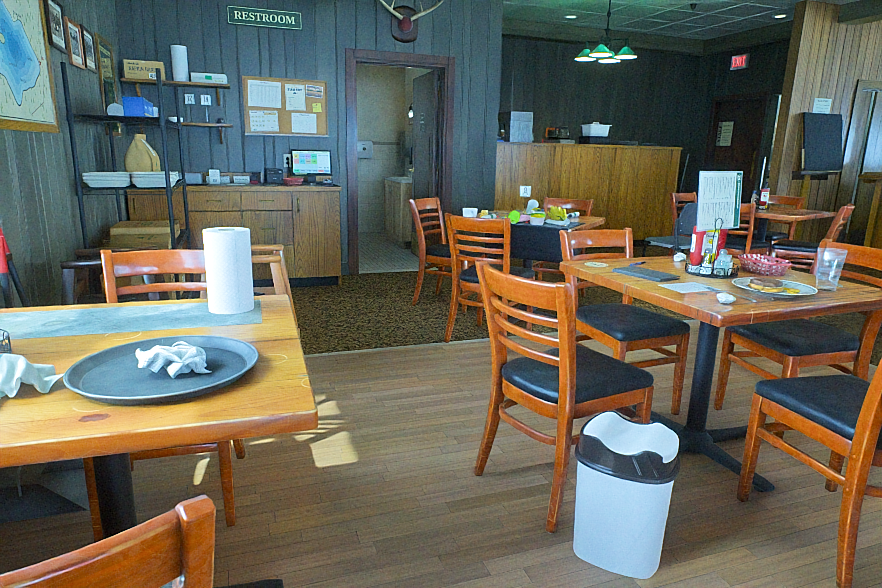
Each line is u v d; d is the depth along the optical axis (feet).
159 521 1.936
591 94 29.897
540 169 23.611
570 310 5.658
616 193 25.092
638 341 8.487
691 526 6.417
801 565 5.841
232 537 6.055
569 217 14.179
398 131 28.181
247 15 16.157
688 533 6.296
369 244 25.070
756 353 9.223
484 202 19.946
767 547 6.100
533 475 7.363
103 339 4.569
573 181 24.249
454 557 5.836
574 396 6.083
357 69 26.876
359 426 8.552
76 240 10.238
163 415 3.306
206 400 3.514
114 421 3.220
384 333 12.915
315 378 10.300
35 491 6.226
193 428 3.217
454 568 5.682
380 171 28.336
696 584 5.546
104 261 6.580
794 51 23.094
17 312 5.225
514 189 23.433
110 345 4.436
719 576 5.660
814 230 25.497
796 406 6.078
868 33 23.892
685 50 30.338
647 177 25.431
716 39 29.828
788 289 6.732
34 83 8.435
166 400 3.449
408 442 8.117
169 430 3.178
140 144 12.054
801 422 6.044
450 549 5.952
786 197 20.093
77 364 3.834
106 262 6.588
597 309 9.331
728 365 9.154
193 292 14.246
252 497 6.755
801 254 16.930
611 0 23.255
